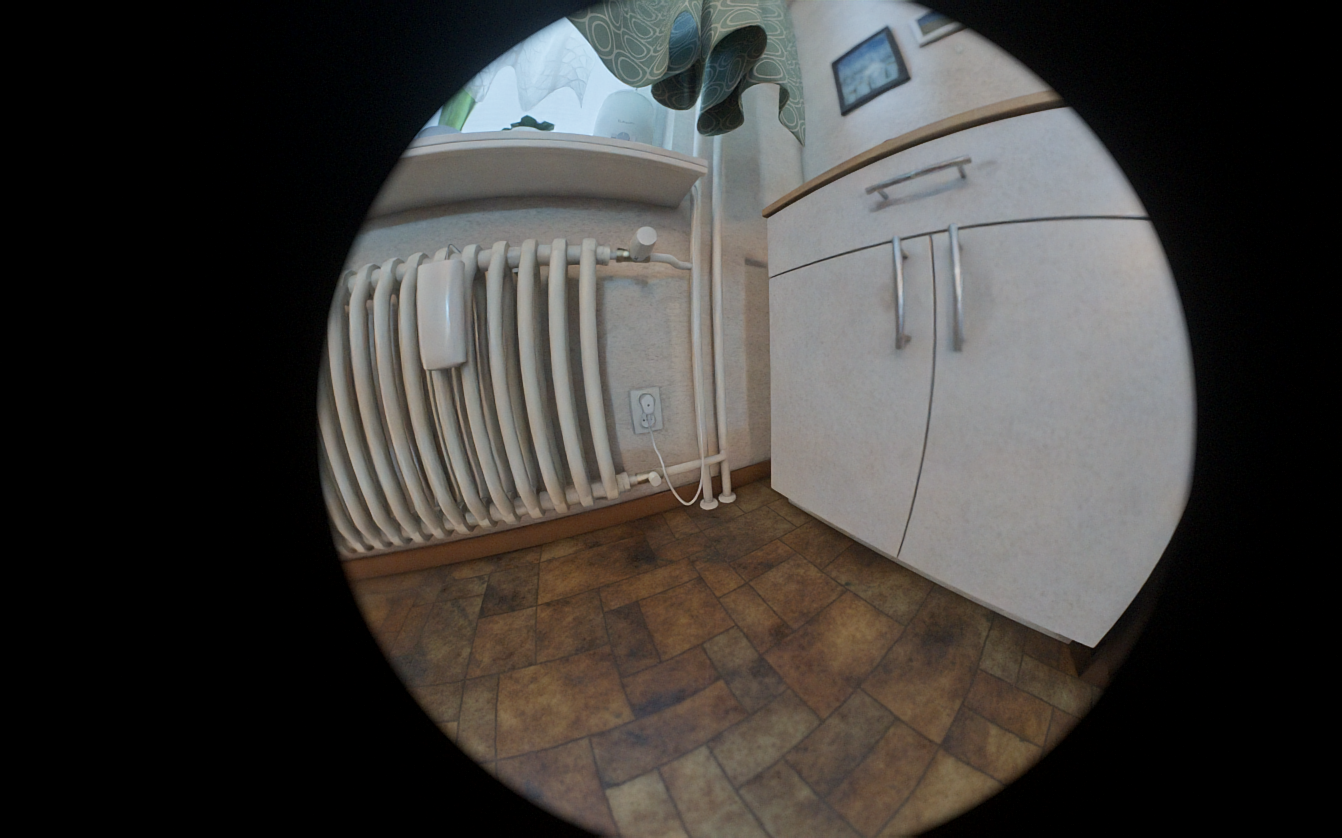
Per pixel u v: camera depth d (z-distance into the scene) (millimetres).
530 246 311
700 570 486
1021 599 210
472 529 326
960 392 287
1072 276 137
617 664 261
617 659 269
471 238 286
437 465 258
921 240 279
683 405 700
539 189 329
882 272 344
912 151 233
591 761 117
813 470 550
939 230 254
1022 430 222
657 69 207
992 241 203
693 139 514
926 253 279
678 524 643
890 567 458
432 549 299
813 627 347
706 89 290
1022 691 138
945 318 284
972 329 257
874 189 277
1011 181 152
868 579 437
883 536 419
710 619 368
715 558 523
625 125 316
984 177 176
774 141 666
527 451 424
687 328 663
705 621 363
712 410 758
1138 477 98
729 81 258
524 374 347
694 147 481
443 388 253
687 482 750
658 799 95
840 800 96
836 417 478
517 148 192
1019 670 168
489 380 357
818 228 418
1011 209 168
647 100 324
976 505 279
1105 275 105
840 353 445
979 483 275
